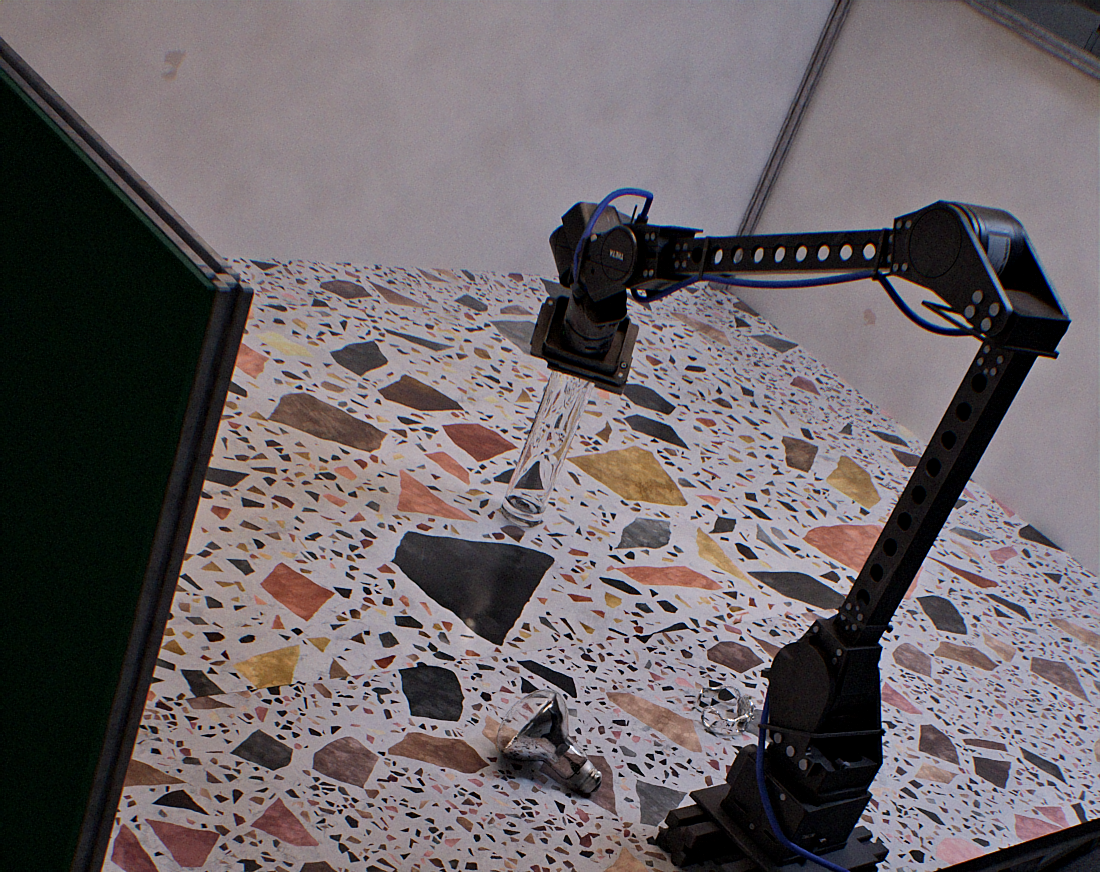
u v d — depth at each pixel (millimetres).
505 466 2131
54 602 888
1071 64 2477
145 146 2152
